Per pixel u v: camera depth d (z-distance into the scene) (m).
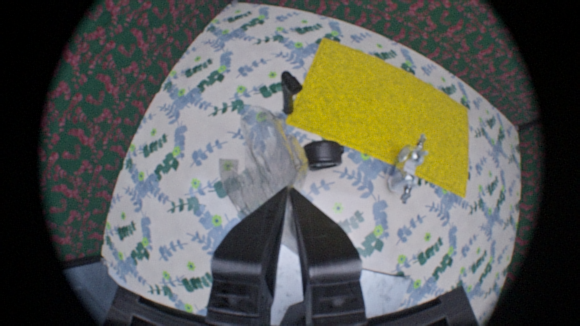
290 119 0.449
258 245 0.066
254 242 0.068
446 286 0.344
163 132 0.450
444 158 0.426
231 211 0.405
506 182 0.408
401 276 0.361
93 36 0.194
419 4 0.344
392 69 0.490
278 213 0.091
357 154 0.433
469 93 0.488
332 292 0.053
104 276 0.976
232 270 0.056
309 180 0.420
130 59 0.328
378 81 0.477
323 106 0.457
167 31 0.398
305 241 0.069
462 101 0.477
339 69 0.485
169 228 0.393
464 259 0.360
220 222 0.399
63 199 0.226
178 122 0.456
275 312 0.338
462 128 0.449
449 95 0.480
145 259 0.370
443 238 0.380
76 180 0.265
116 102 0.342
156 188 0.415
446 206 0.400
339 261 0.057
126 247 0.374
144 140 0.446
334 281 0.056
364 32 0.532
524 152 0.405
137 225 0.391
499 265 0.337
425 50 0.488
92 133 0.293
